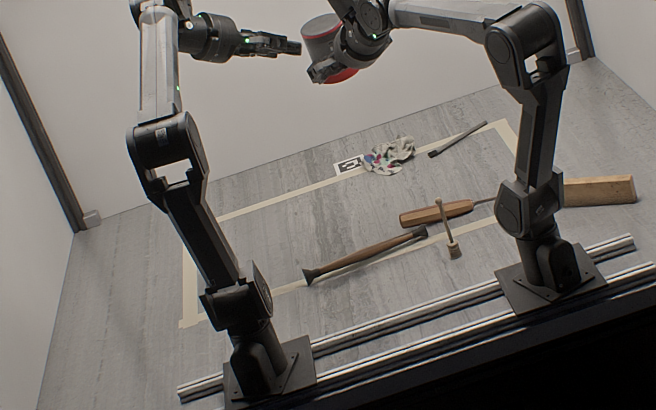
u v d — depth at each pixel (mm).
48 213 2358
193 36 1768
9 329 1895
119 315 2099
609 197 1913
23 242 2127
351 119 2517
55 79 2400
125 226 2454
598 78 2397
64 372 1973
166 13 1662
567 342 1712
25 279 2066
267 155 2523
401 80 2498
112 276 2254
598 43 2442
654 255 1747
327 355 1774
